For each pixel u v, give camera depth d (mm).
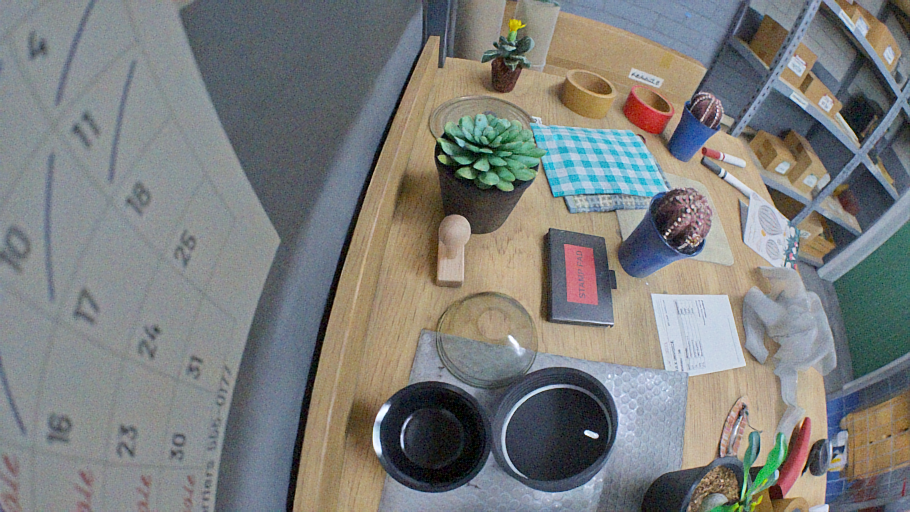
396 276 358
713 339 349
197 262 111
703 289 384
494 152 315
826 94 686
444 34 499
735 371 329
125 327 73
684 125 460
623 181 431
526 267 376
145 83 63
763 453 274
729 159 526
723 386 320
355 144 301
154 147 76
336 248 300
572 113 531
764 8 711
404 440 275
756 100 836
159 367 89
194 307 111
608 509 255
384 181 328
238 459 145
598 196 423
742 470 194
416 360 315
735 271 405
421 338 325
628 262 370
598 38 1053
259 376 175
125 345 72
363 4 223
